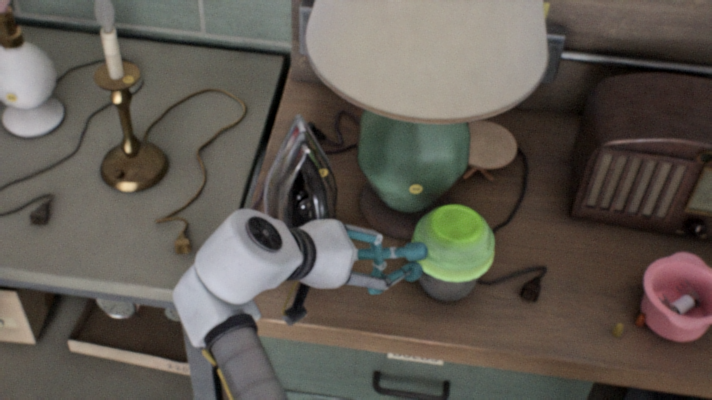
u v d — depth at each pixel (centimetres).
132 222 153.5
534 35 110.6
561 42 147.5
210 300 92.7
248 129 170.8
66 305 211.4
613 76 155.0
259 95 177.8
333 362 139.3
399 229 138.6
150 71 181.6
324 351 137.4
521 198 146.5
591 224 143.8
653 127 130.4
